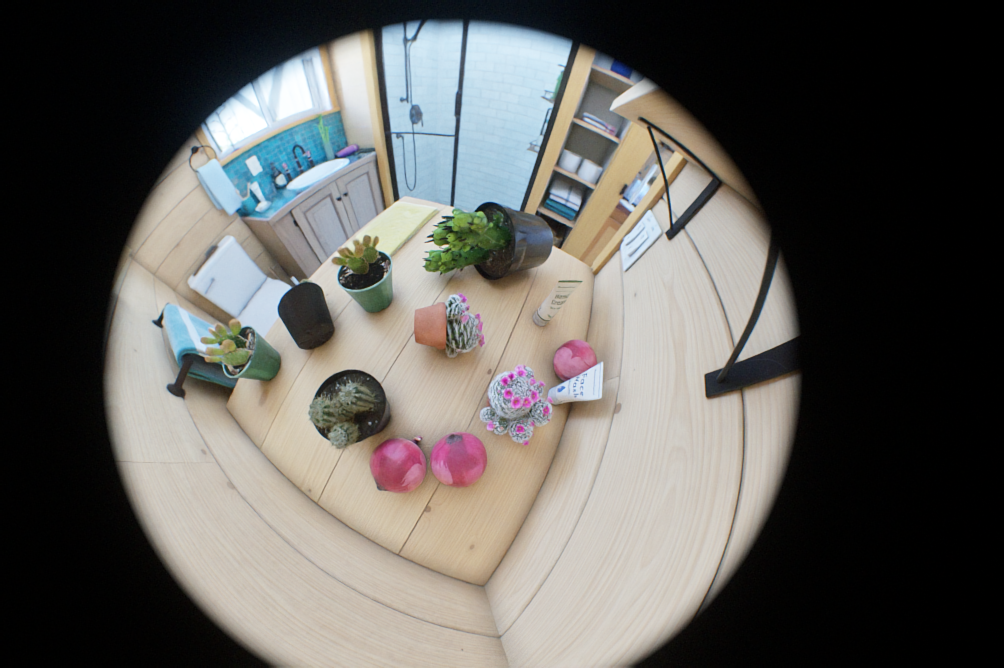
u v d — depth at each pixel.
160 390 0.130
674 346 0.146
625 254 0.299
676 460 0.100
